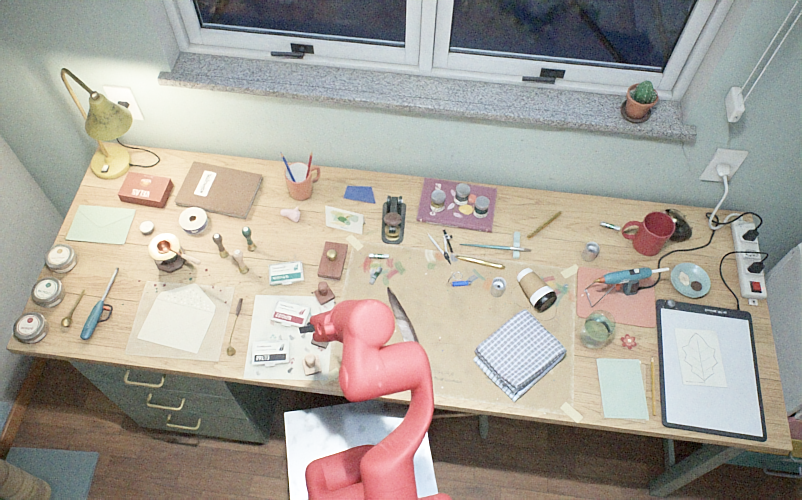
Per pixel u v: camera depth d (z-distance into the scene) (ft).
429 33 5.229
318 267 5.806
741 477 7.322
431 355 5.395
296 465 5.544
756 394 5.220
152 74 5.679
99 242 5.902
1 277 6.984
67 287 5.687
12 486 6.375
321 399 7.733
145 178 6.138
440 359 5.378
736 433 5.063
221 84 5.551
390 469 3.294
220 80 5.574
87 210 6.069
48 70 5.805
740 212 6.137
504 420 7.625
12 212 7.042
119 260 5.826
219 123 6.118
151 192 6.058
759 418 5.123
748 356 5.382
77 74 5.801
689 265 5.789
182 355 5.376
